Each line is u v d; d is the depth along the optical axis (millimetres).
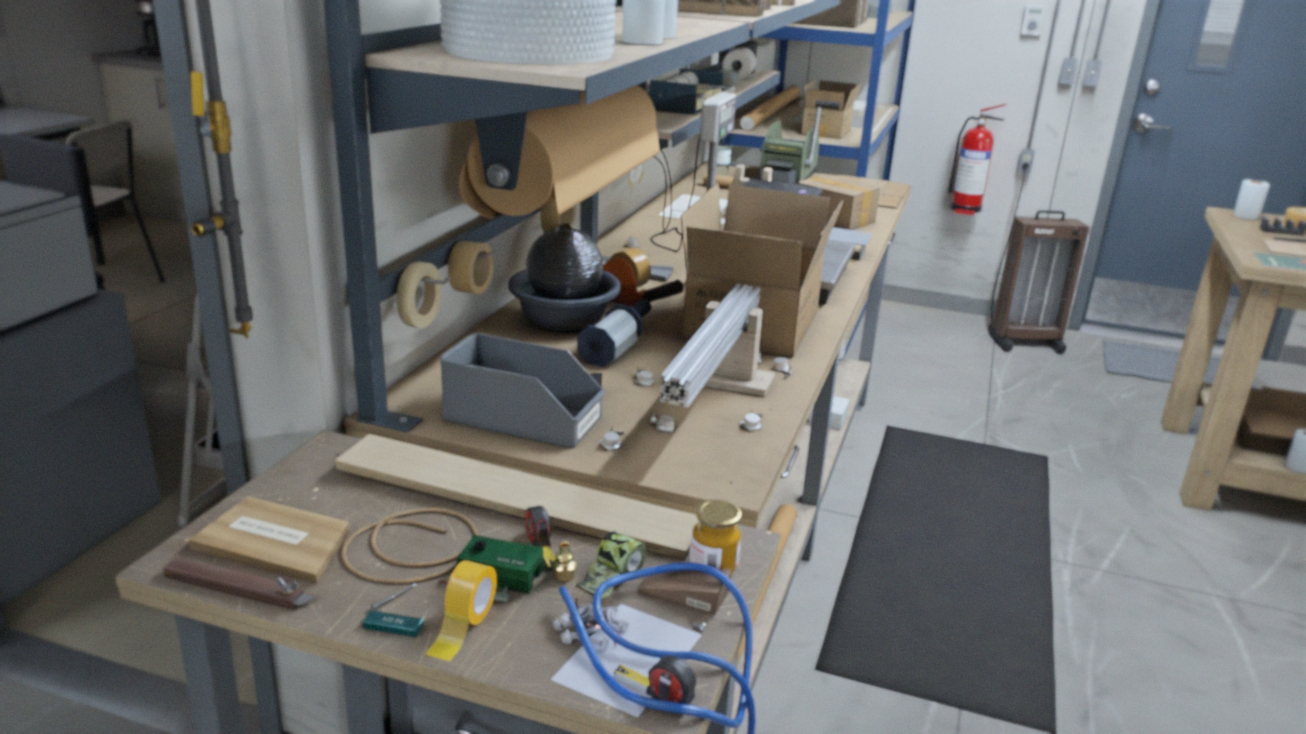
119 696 2443
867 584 2995
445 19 1687
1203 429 3409
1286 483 3361
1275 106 4453
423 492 1674
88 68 5566
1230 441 3366
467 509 1634
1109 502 3501
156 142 5688
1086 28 4484
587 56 1680
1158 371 4553
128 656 2577
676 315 2458
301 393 1849
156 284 4958
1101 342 4857
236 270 1699
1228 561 3207
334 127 1729
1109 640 2821
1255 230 3501
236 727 1610
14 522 2715
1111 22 4444
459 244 2049
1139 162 4712
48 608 2732
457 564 1451
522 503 1613
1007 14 4565
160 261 5260
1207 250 4759
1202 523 3406
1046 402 4214
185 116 1684
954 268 5072
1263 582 3112
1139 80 4482
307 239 1713
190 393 2895
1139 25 4414
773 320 2231
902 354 4607
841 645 2738
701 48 2079
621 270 2460
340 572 1467
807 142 3593
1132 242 4853
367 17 1763
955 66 4717
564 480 1779
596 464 1785
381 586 1442
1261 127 4500
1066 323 4693
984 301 5081
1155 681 2676
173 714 2398
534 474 1796
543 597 1436
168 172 5741
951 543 3214
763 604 2569
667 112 2888
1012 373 4470
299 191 1681
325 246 1763
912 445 3802
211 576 1416
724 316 1992
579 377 1933
